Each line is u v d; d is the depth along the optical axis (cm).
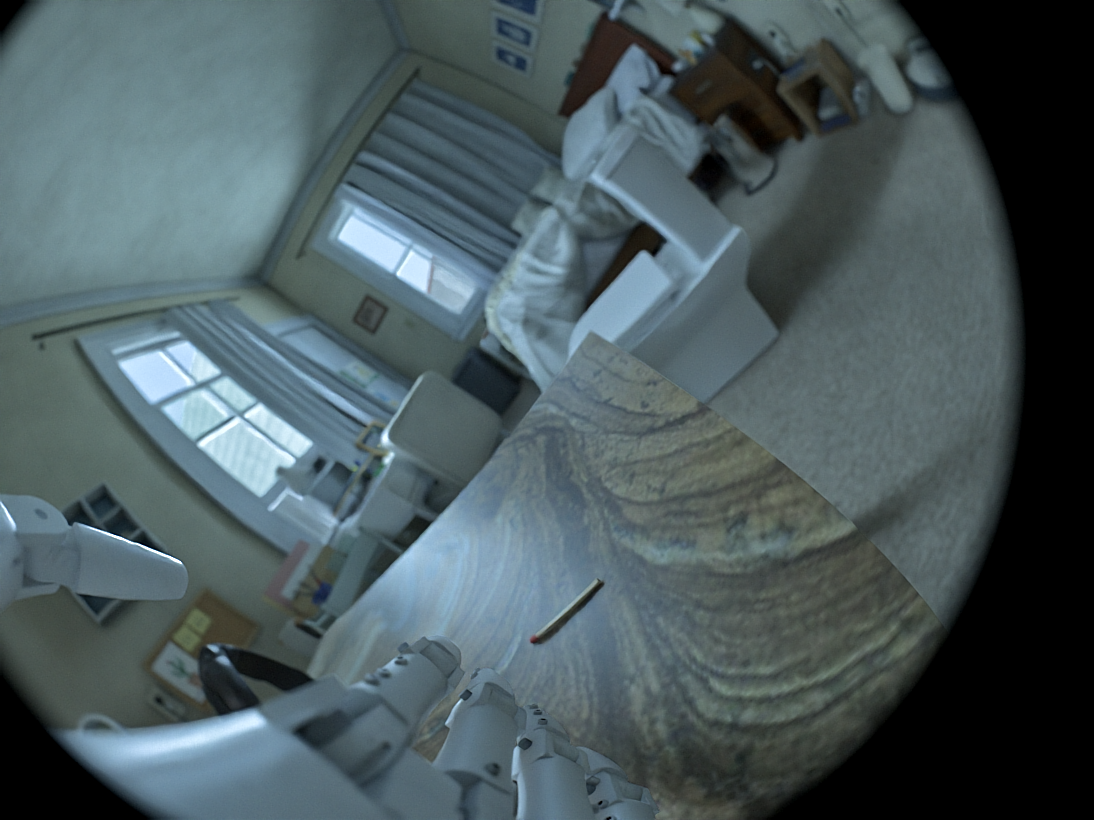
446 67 267.2
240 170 209.4
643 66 124.8
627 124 130.2
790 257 74.5
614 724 5.1
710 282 67.6
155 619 50.7
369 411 220.4
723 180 139.1
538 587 14.3
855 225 45.6
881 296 34.9
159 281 191.5
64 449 64.0
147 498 84.9
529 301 155.1
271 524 118.6
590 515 14.9
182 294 214.5
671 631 6.6
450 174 290.3
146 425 107.4
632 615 8.5
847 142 46.1
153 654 39.3
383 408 233.4
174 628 52.8
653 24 100.0
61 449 62.5
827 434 42.5
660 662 6.0
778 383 64.4
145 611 50.2
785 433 55.2
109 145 86.6
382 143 285.5
